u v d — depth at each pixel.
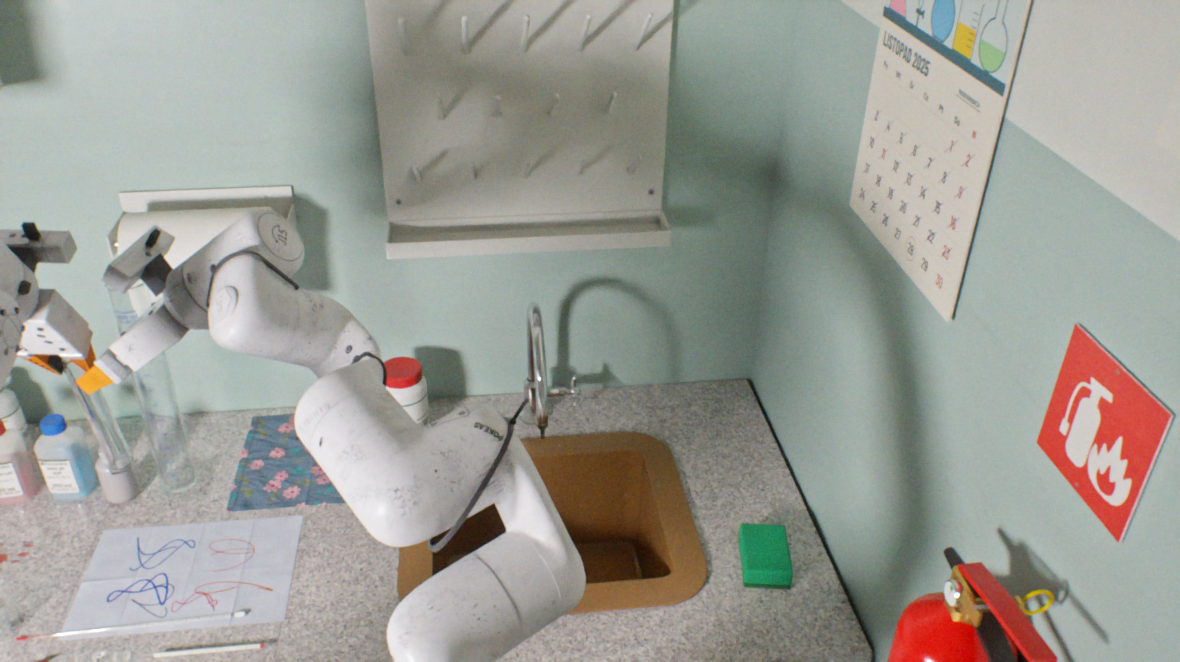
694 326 1.767
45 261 0.979
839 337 1.381
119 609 1.348
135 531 1.477
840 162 1.341
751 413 1.747
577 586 0.810
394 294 1.657
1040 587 0.909
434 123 1.491
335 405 0.809
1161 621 0.747
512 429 0.810
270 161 1.508
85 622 1.328
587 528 1.723
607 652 1.295
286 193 1.531
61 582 1.389
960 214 1.002
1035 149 0.878
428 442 0.781
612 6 1.431
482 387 1.781
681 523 1.497
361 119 1.490
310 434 0.815
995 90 0.924
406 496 0.753
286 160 1.510
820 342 1.459
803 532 1.492
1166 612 0.741
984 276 0.979
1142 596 0.767
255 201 1.532
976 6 0.950
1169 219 0.714
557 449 1.646
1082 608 0.846
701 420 1.728
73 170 1.477
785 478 1.598
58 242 0.969
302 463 1.615
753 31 1.493
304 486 1.567
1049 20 0.847
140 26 1.380
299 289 0.949
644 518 1.641
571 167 1.557
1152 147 0.728
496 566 0.789
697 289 1.726
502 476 0.796
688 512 1.518
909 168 1.112
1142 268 0.746
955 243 1.016
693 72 1.515
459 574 0.783
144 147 1.472
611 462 1.656
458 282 1.660
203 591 1.377
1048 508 0.889
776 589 1.393
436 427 0.798
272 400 1.740
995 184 0.949
